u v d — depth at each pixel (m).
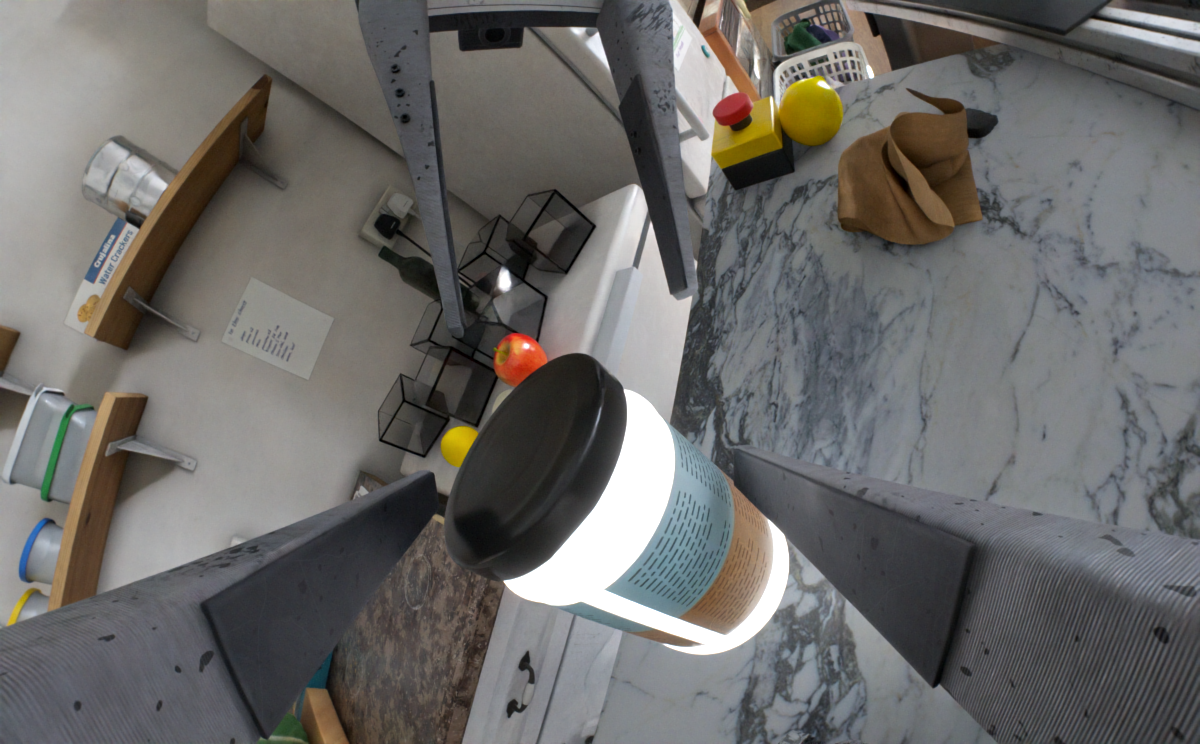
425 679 0.398
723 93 0.908
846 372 0.246
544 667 0.478
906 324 0.227
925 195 0.187
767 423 0.273
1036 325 0.162
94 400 0.430
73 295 0.393
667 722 0.221
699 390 0.325
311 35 0.522
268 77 0.502
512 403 0.115
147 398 0.506
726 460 0.284
